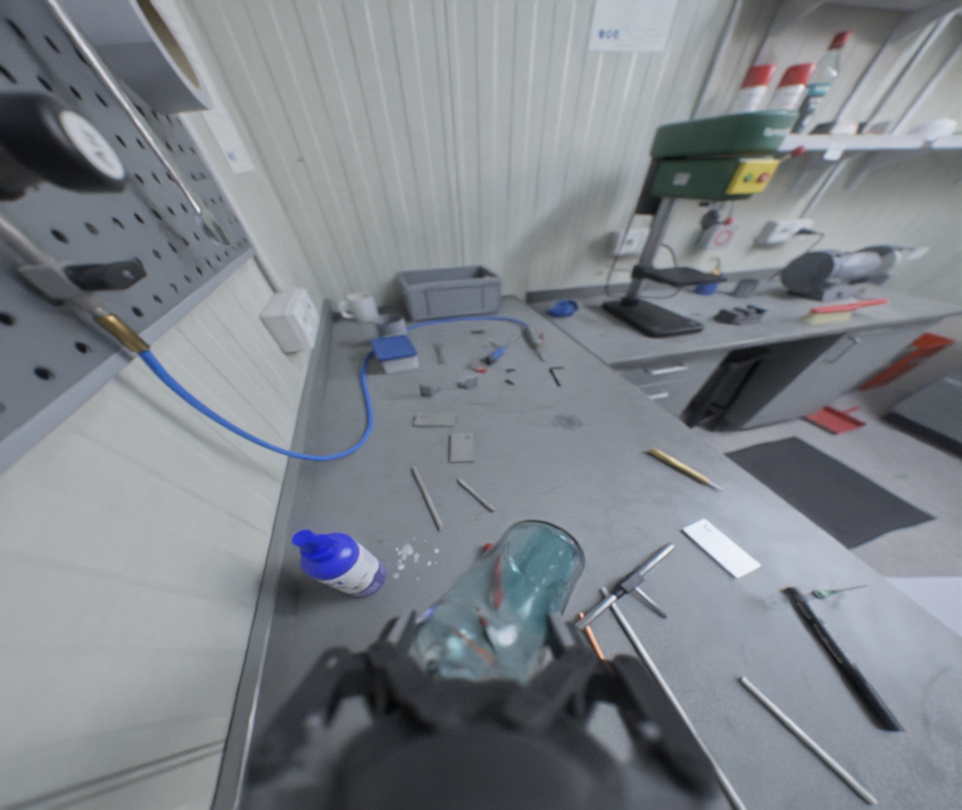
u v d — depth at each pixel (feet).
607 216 3.663
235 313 1.509
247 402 1.391
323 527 1.489
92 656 0.596
